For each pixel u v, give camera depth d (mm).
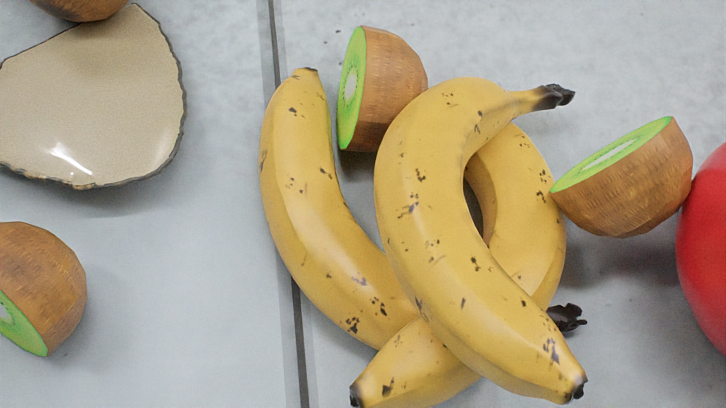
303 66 424
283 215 360
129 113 390
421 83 375
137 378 365
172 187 397
